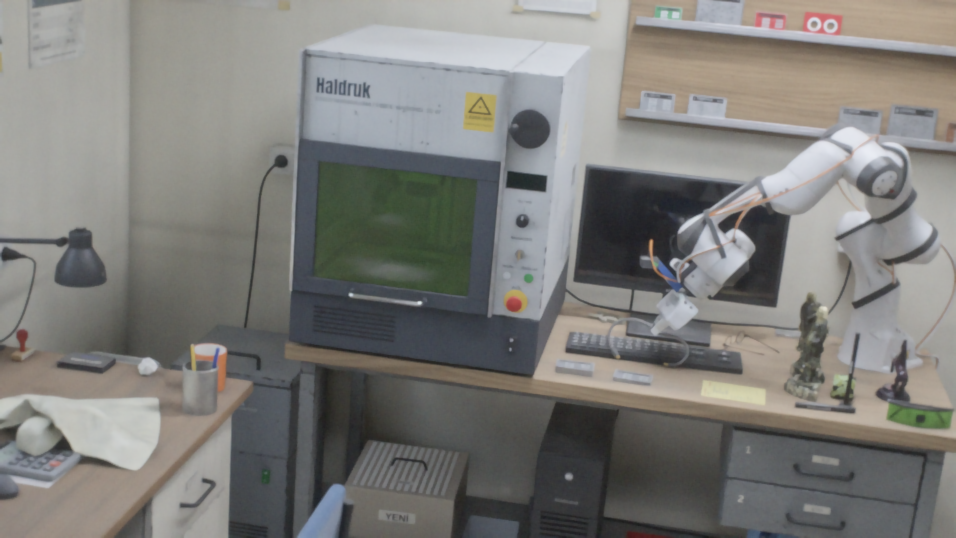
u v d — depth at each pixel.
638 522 3.874
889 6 3.464
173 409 2.904
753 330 3.664
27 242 3.048
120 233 3.984
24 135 3.340
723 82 3.592
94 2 3.623
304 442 3.377
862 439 3.074
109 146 3.832
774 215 3.462
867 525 3.167
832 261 3.686
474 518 3.669
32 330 3.515
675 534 3.820
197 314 4.075
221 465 3.059
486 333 3.146
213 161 3.930
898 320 3.698
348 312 3.194
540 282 3.088
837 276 3.694
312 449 3.386
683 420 3.889
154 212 4.008
